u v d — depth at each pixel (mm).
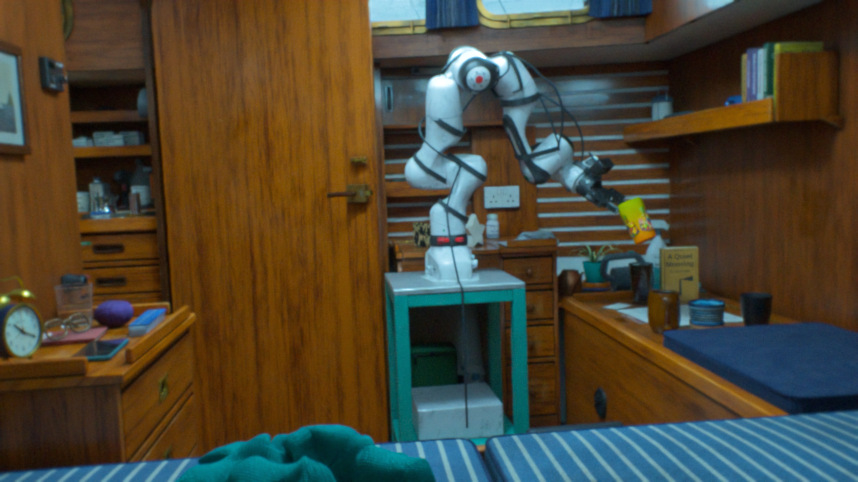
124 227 2718
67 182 1824
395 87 2945
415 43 2604
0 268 1466
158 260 2764
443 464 1108
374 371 2510
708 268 2761
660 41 2576
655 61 3025
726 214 2609
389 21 2580
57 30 1811
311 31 2453
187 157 2635
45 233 1682
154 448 1414
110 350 1342
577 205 3118
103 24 2645
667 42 2603
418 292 2100
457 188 2228
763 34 2330
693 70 2809
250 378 2651
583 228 3130
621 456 1104
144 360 1334
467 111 2967
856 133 1925
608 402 2219
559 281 2803
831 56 1972
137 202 2788
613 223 3107
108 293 2768
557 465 1090
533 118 3105
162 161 2730
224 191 2606
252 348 2637
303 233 2535
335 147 2470
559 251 3145
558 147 2250
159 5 2606
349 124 2448
